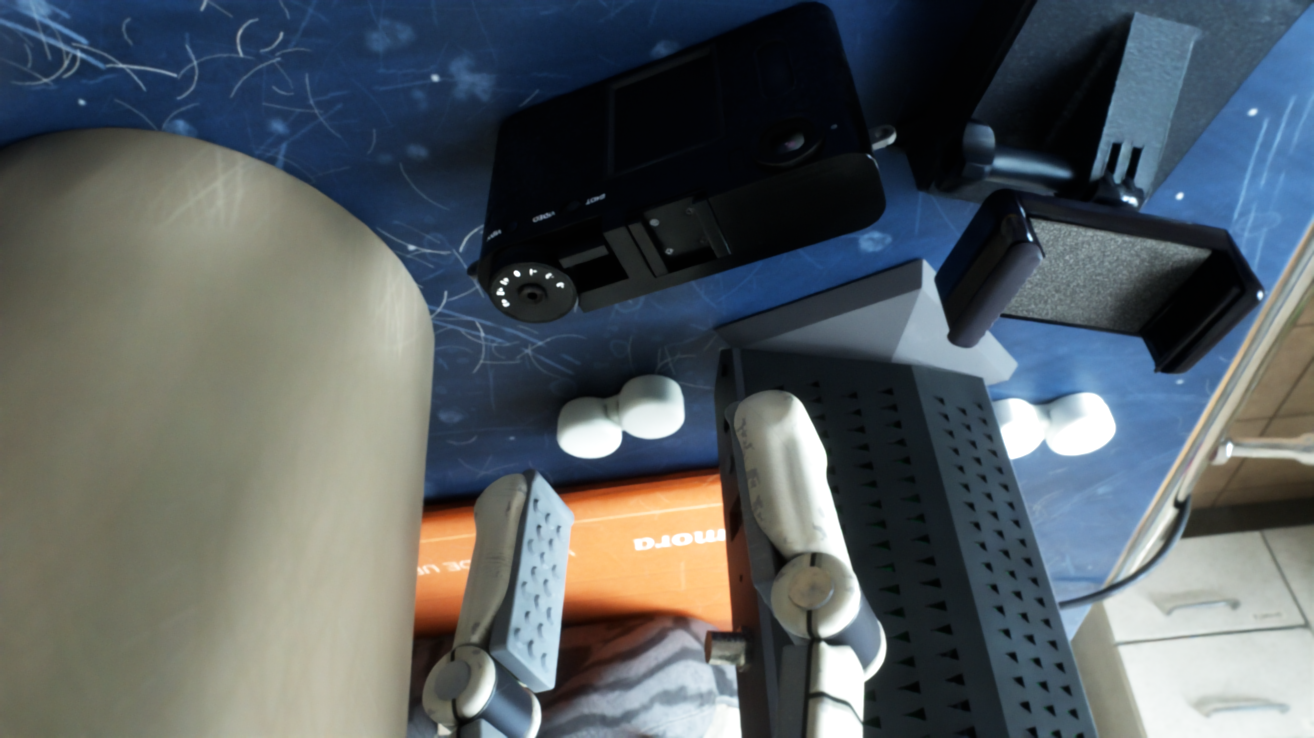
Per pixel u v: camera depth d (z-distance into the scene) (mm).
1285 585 1795
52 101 245
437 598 478
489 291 217
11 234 208
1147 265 205
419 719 459
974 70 228
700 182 199
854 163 188
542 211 217
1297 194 279
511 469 405
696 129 214
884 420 285
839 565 114
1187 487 512
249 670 181
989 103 226
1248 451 481
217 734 169
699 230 206
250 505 199
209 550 185
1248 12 206
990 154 214
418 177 270
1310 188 277
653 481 402
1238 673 1704
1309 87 248
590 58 239
